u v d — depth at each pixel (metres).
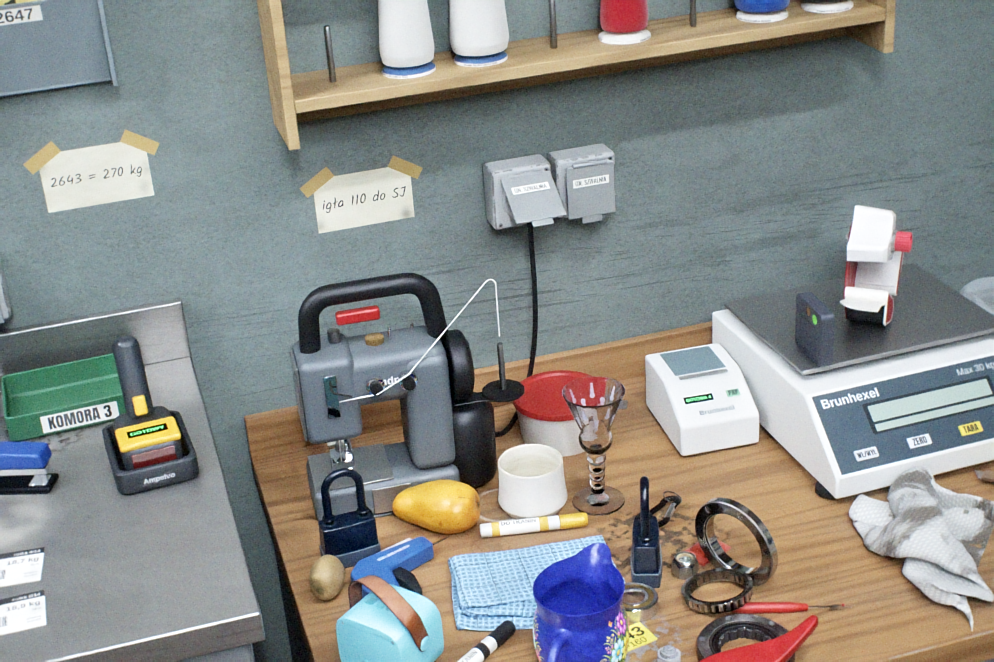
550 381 2.027
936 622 1.612
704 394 1.957
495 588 1.695
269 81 1.826
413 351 1.805
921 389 1.870
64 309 1.889
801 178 2.123
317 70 1.856
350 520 1.773
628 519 1.832
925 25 2.078
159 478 1.645
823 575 1.702
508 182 1.921
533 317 2.006
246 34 1.812
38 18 1.699
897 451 1.829
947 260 2.257
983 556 1.712
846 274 1.918
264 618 2.168
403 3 1.757
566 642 1.483
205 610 1.444
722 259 2.141
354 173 1.924
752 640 1.607
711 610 1.637
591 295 2.103
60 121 1.791
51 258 1.857
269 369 2.006
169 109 1.823
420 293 1.799
